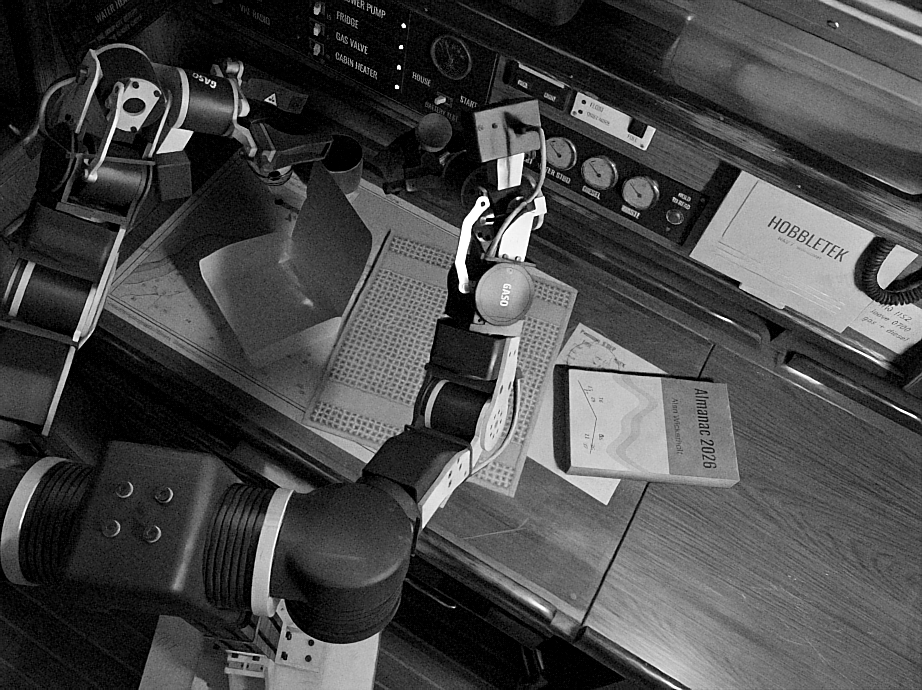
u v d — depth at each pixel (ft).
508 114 2.226
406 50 3.260
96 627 5.417
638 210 3.229
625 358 3.709
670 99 1.610
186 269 3.712
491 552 3.188
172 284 3.664
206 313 3.605
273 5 3.461
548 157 3.270
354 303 3.711
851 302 2.918
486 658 5.570
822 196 1.558
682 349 3.767
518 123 2.247
